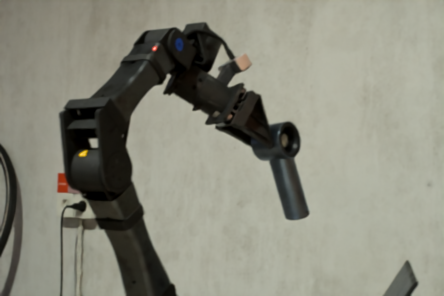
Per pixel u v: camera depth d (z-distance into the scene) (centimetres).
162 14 228.0
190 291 217.2
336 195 191.9
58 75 253.1
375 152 186.3
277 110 203.1
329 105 194.2
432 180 177.7
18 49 265.5
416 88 181.0
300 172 198.2
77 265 240.9
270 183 203.4
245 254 206.9
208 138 216.0
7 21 269.6
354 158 189.5
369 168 187.1
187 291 217.8
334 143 192.9
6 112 267.6
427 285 177.3
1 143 268.5
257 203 205.5
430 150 178.4
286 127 127.4
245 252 207.0
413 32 182.1
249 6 209.9
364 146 188.1
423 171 179.1
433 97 178.5
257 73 207.4
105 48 241.1
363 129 188.5
